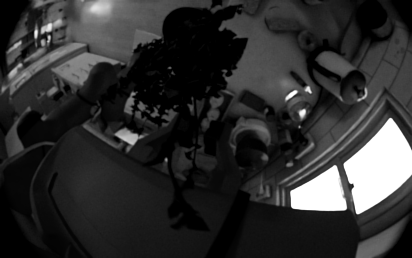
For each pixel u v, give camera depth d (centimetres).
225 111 64.3
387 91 15.0
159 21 110.5
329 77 25.7
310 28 31.8
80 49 125.6
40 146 13.3
